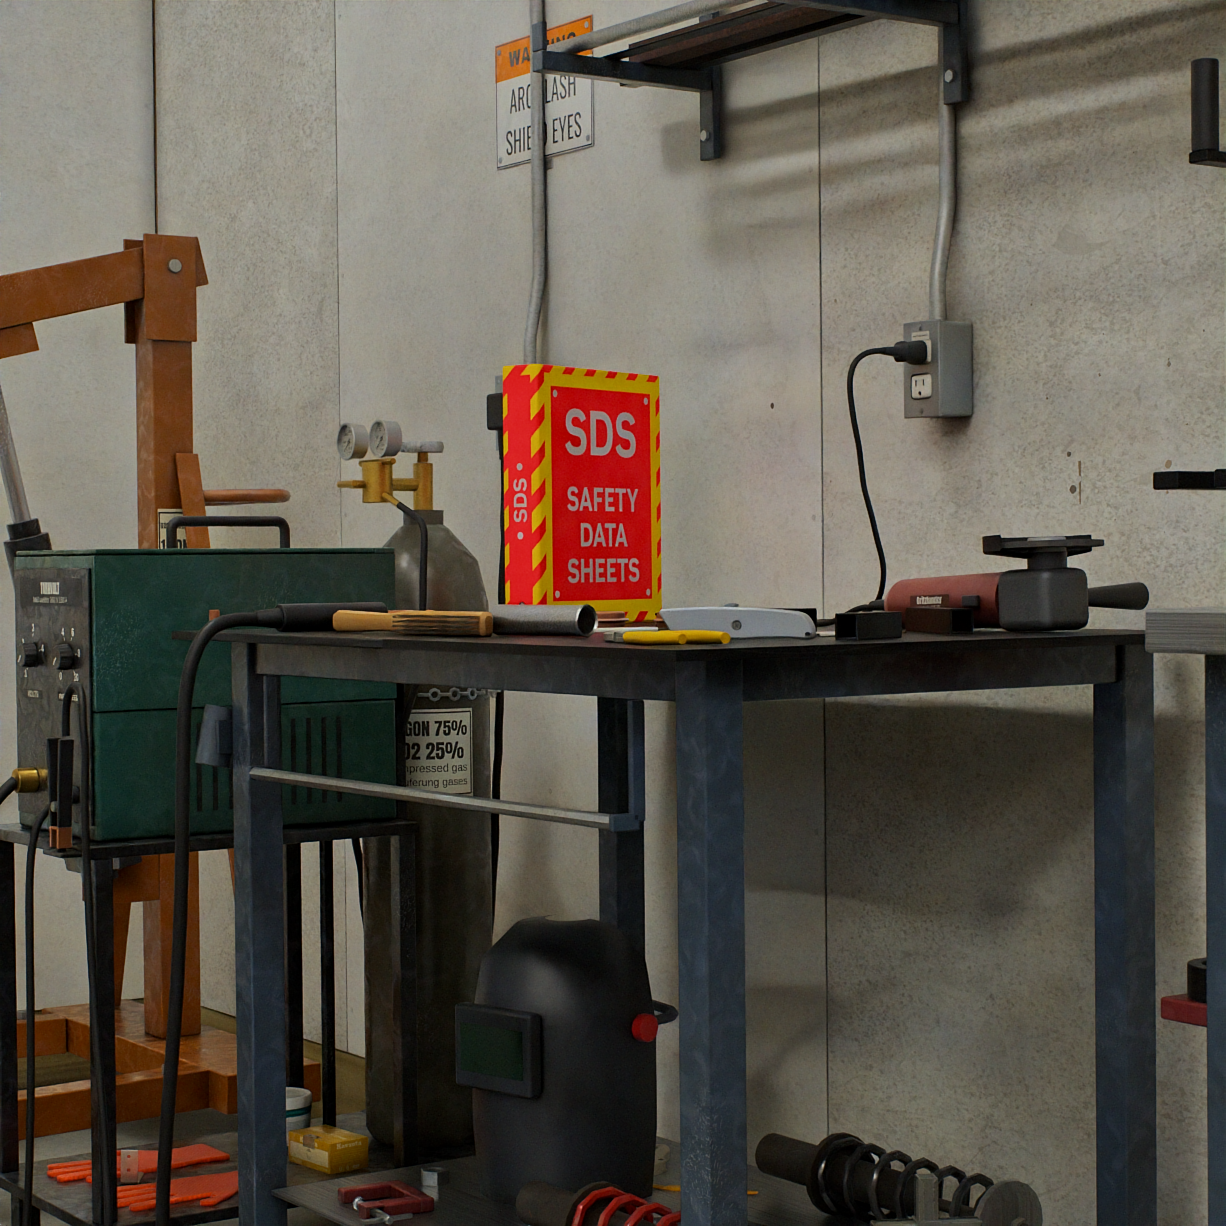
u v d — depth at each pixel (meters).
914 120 2.911
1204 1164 2.577
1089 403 2.690
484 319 3.690
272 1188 2.926
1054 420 2.734
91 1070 3.020
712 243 3.233
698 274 3.258
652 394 3.148
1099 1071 2.515
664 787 3.341
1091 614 2.694
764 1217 2.779
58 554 3.137
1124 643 2.424
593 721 3.476
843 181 3.017
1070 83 2.705
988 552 2.500
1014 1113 2.805
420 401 3.846
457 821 3.386
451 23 3.751
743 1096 2.209
